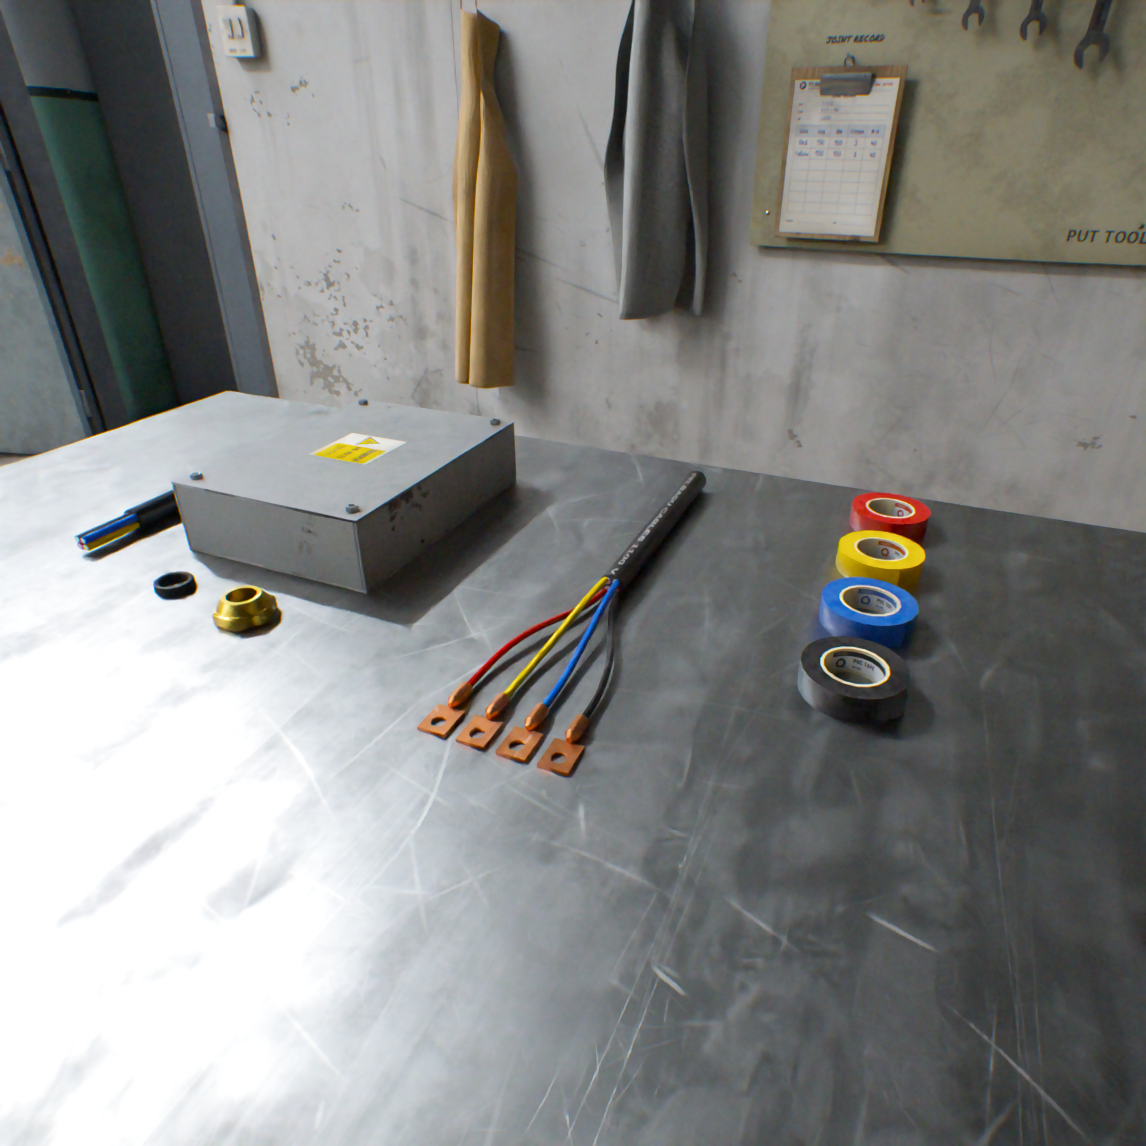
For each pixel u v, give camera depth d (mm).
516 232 2103
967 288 1756
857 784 424
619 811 406
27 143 2737
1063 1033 308
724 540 676
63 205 2874
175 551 650
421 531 644
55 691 487
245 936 341
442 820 399
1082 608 583
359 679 501
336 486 617
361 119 2132
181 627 551
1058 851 385
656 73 1714
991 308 1755
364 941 339
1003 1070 295
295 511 583
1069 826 399
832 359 1933
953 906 357
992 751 447
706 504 740
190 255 3352
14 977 325
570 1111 281
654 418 2185
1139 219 1566
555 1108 282
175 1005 314
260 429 914
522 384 2298
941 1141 274
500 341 2152
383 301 2357
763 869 374
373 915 350
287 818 399
